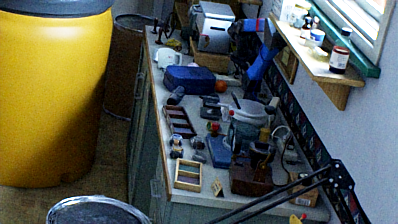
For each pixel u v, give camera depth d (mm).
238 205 2629
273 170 2897
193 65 3695
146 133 3828
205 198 2619
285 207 2638
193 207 2652
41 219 4023
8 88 4075
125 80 5281
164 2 5584
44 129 4185
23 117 4133
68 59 4072
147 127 3815
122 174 4621
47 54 4011
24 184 4294
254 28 3380
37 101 4106
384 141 2277
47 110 4144
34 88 4073
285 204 2658
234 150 2816
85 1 3993
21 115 4128
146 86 4007
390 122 2251
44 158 4259
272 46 3244
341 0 2927
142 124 3981
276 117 3404
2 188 4263
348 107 2603
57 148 4270
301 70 3189
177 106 3288
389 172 2217
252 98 3438
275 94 3549
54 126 4201
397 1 2303
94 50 4183
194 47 3887
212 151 2911
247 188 2657
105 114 5429
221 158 2858
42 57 4012
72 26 4029
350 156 2532
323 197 2744
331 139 2732
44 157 4257
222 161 2837
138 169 3912
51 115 4165
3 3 3924
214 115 3271
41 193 4273
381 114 2322
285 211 2636
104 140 5028
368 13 2747
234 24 3545
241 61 3574
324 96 2862
